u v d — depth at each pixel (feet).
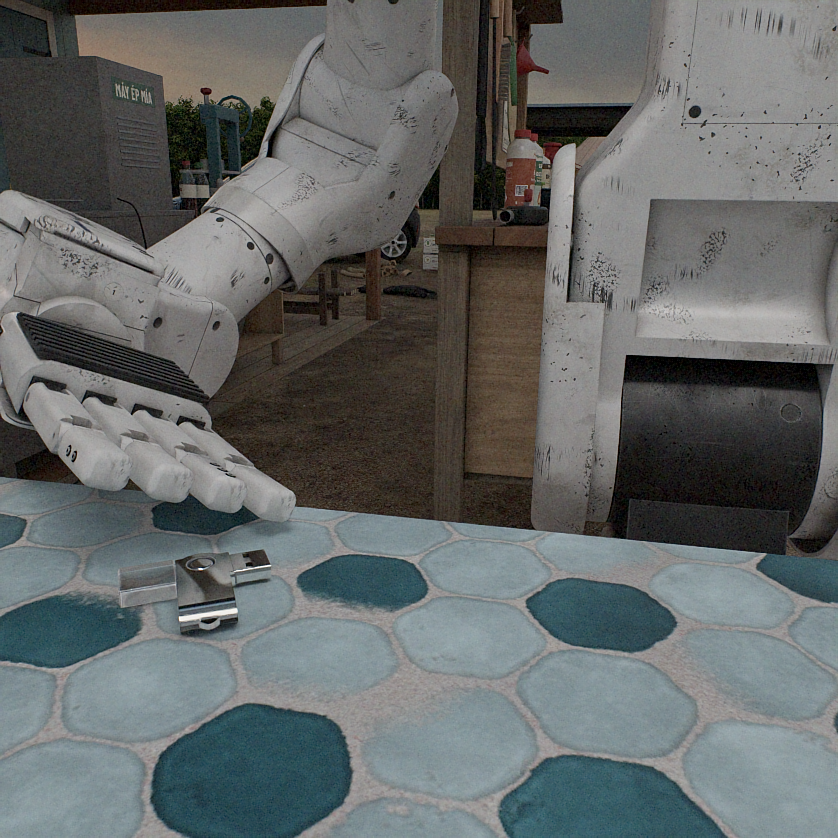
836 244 1.370
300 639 0.648
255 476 0.860
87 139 8.424
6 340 1.007
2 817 0.458
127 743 0.522
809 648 0.647
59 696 0.570
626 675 0.606
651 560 0.802
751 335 1.402
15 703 0.561
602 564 0.792
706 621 0.686
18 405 0.908
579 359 1.408
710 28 1.201
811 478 1.426
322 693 0.578
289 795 0.478
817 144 1.241
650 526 1.516
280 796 0.478
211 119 11.529
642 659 0.627
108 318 1.194
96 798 0.474
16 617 0.676
